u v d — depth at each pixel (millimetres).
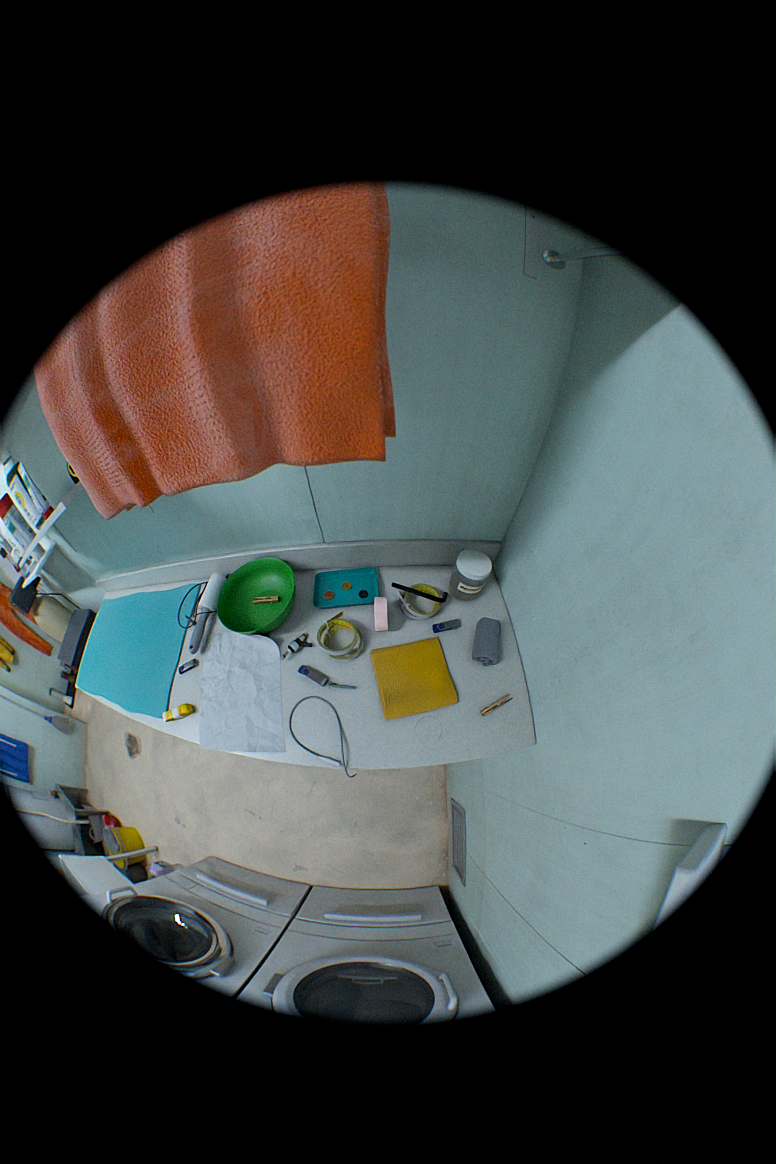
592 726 231
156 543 453
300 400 117
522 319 128
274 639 489
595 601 252
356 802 952
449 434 321
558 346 147
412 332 177
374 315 70
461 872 535
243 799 900
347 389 115
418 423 307
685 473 77
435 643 477
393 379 243
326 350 88
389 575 577
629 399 105
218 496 385
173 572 542
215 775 953
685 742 74
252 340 73
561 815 227
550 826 240
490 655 412
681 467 79
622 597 201
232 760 1022
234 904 295
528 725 382
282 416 128
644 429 107
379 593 550
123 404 64
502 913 200
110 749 828
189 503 381
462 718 401
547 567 366
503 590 547
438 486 414
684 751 71
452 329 168
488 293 104
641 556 165
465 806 687
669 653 125
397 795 975
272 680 440
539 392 229
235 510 423
